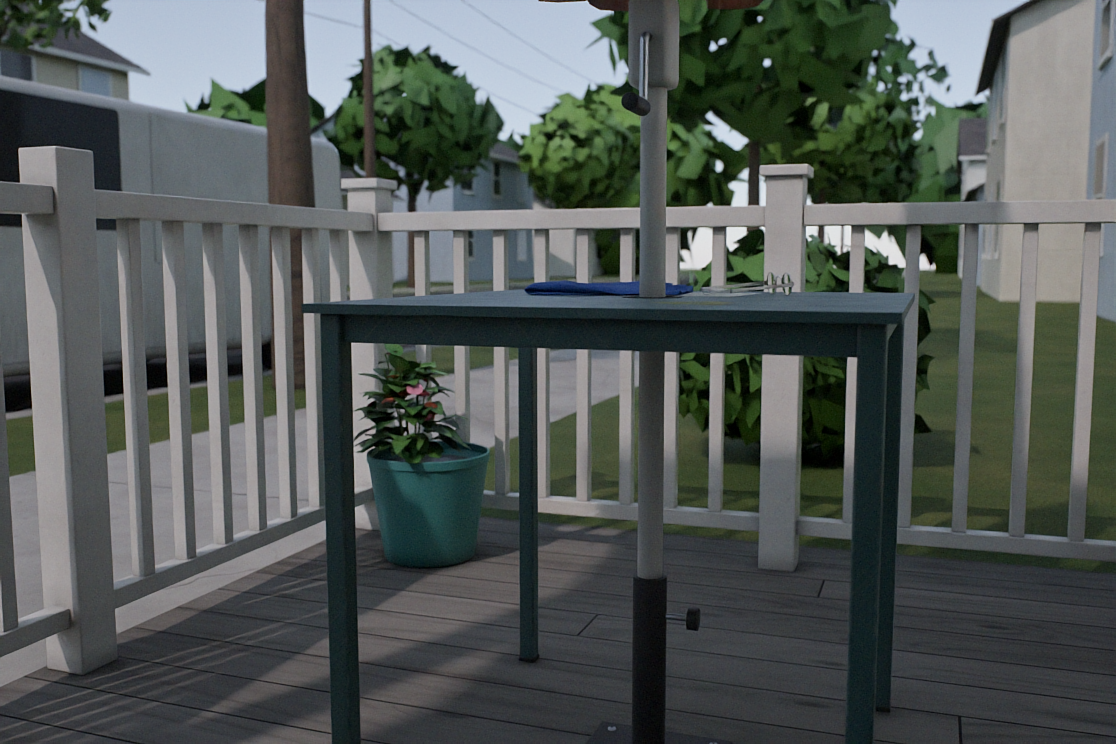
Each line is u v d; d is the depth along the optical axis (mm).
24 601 2334
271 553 2727
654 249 1477
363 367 2920
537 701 1805
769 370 2526
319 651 2038
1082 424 2322
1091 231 2277
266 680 1895
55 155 1811
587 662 1982
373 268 2877
